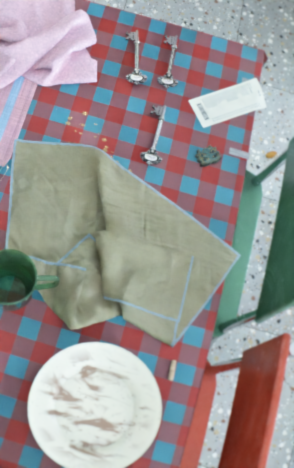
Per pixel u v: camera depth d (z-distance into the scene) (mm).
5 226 979
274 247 1069
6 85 1089
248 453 819
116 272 927
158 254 955
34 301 928
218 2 2138
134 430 833
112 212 977
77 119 1065
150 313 913
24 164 1026
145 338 904
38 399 848
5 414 853
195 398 864
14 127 1052
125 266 934
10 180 1013
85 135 1052
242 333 1635
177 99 1086
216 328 1204
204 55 1129
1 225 980
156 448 833
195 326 912
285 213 1069
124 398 859
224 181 1018
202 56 1128
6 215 988
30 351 894
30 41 1099
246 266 1261
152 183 1015
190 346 899
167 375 880
